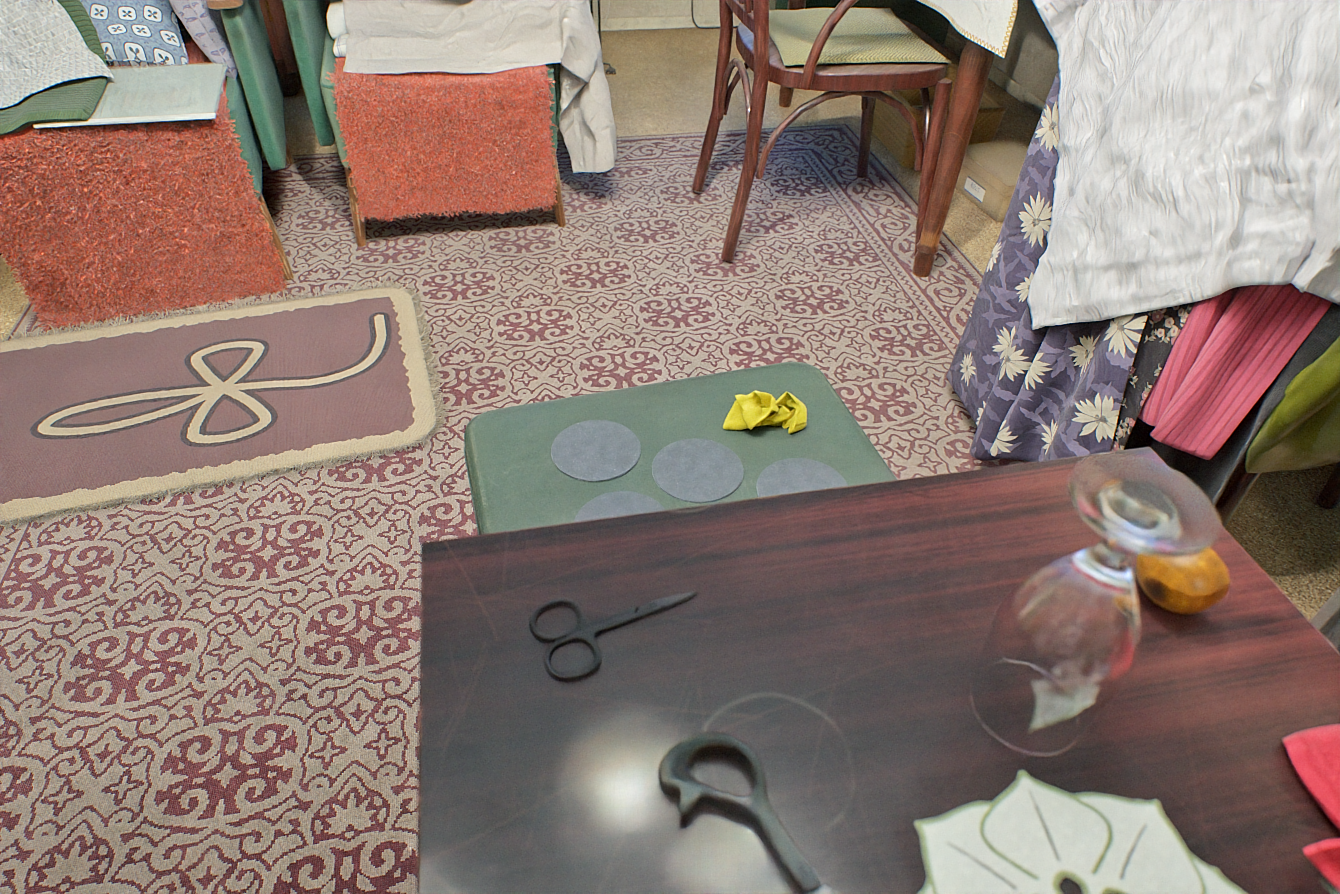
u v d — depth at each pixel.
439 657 0.543
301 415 1.609
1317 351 0.943
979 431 1.400
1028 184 1.335
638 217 2.240
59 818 1.047
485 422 0.988
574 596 0.582
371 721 1.154
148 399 1.632
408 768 1.106
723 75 2.109
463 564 0.600
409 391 1.670
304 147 2.523
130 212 1.720
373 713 1.162
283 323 1.831
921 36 1.973
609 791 0.481
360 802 1.071
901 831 0.469
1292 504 1.517
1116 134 1.053
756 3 1.688
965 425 1.646
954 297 1.988
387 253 2.070
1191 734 0.517
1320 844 0.451
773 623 0.570
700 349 1.809
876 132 2.682
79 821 1.045
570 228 2.187
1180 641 0.567
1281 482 1.559
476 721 0.511
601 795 0.479
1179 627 0.576
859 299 1.971
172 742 1.124
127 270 1.790
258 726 1.144
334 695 1.181
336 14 1.975
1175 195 0.992
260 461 1.514
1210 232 0.977
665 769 0.478
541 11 1.895
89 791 1.073
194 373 1.692
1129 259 1.050
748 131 1.869
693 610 0.576
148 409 1.610
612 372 1.742
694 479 0.914
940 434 1.625
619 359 1.775
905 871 0.453
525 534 0.622
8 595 1.292
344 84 1.815
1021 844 0.464
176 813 1.055
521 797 0.477
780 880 0.448
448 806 0.473
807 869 0.441
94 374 1.684
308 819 1.054
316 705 1.169
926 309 1.947
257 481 1.484
